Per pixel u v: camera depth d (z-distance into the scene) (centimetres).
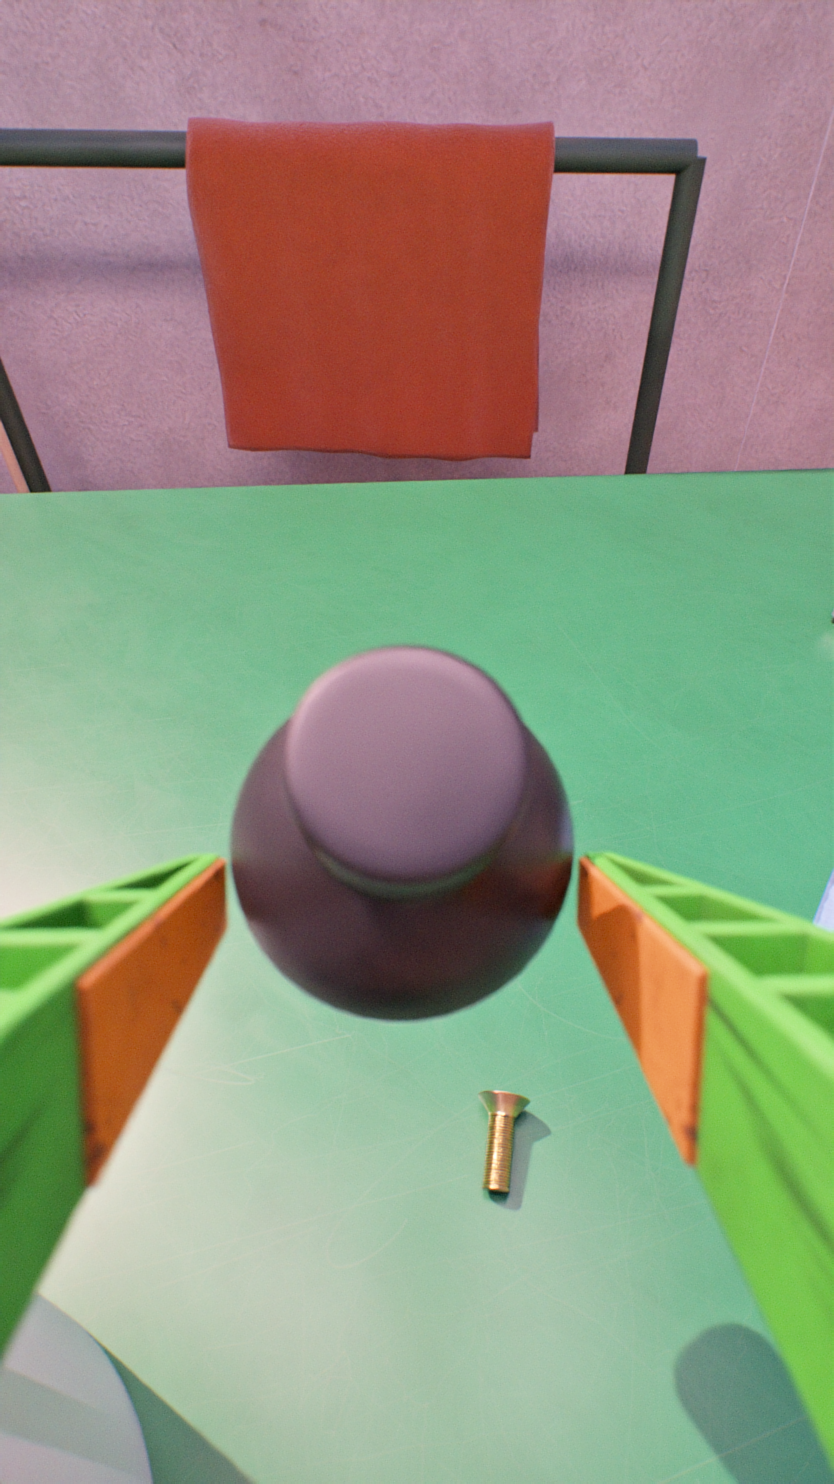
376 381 123.0
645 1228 40.6
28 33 115.8
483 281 114.7
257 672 74.4
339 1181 42.0
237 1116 44.3
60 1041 6.0
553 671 75.4
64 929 8.3
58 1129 6.0
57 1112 6.0
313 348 118.8
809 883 57.2
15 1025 5.3
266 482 168.1
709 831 60.8
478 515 98.9
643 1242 40.1
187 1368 36.0
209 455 162.9
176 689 72.3
